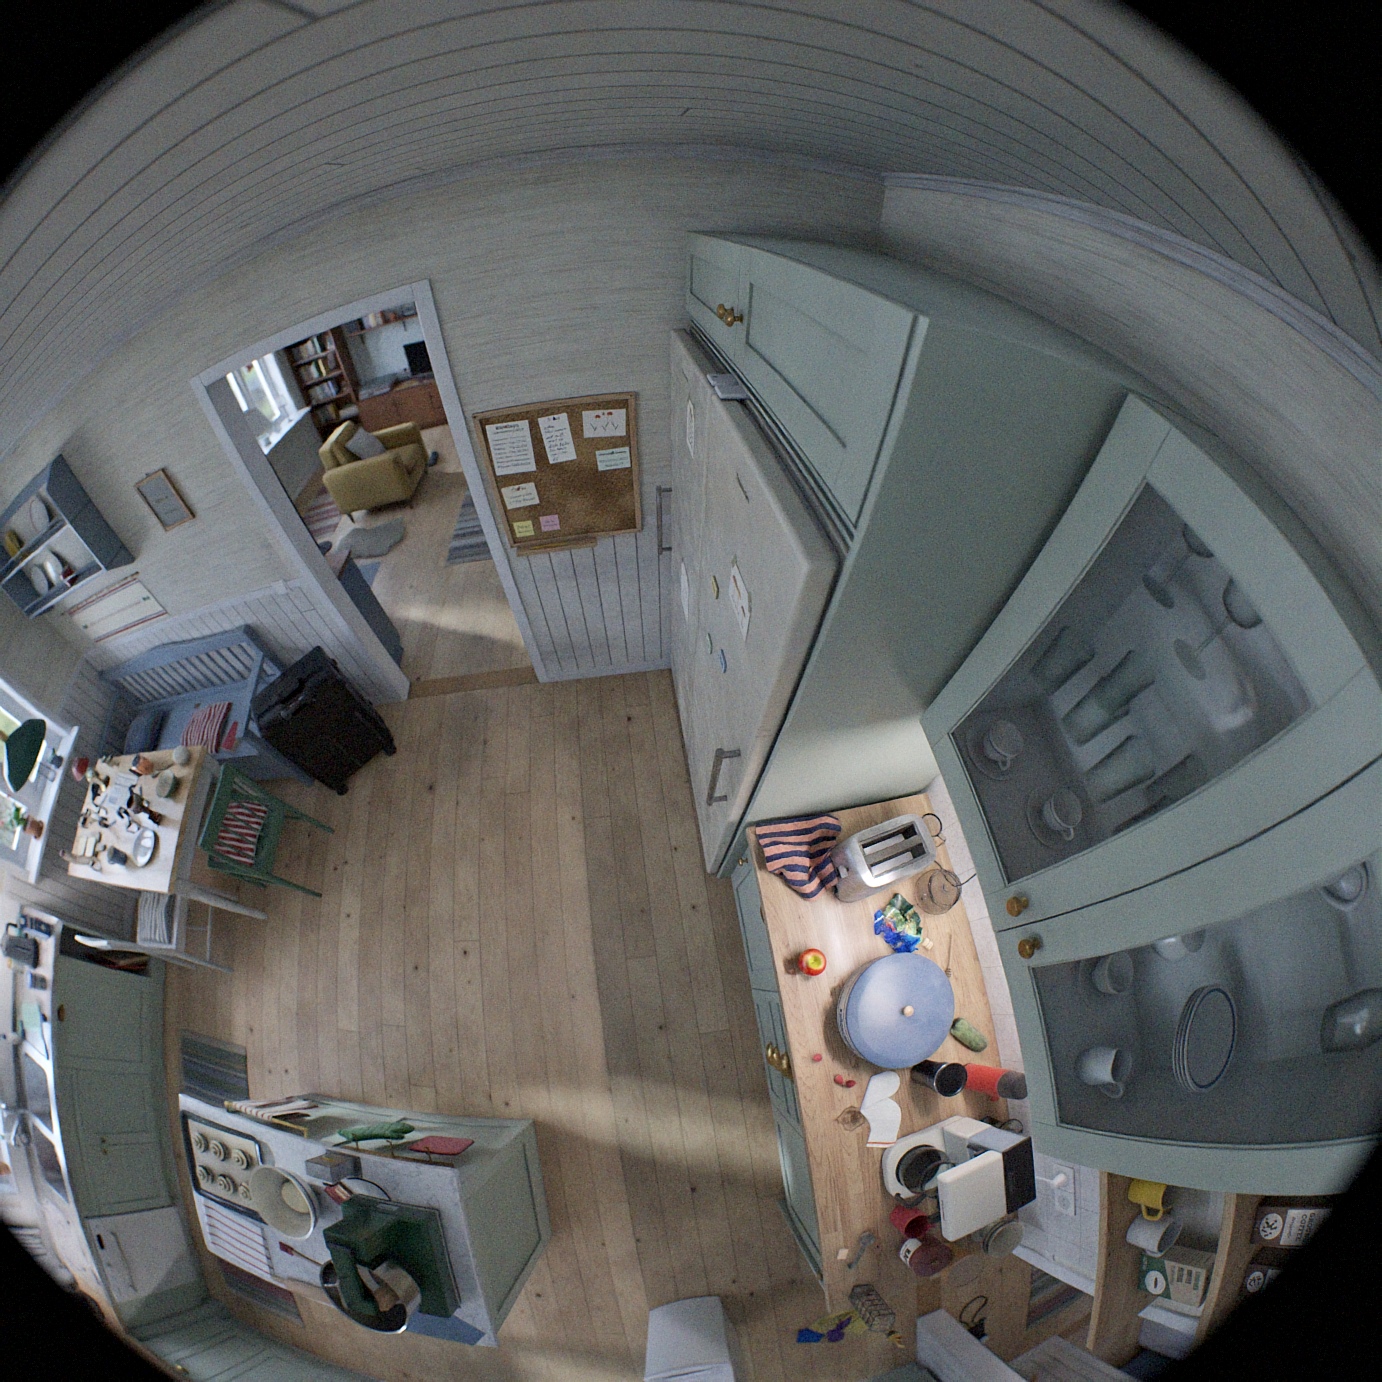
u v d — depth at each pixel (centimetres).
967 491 45.2
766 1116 151.7
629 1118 152.7
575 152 69.9
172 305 64.1
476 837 222.6
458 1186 79.6
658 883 211.1
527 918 201.6
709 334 96.4
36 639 123.4
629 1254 113.9
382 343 403.9
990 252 61.2
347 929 193.0
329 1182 65.4
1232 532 22.5
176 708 213.1
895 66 14.2
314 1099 134.5
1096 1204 38.1
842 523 58.2
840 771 113.5
